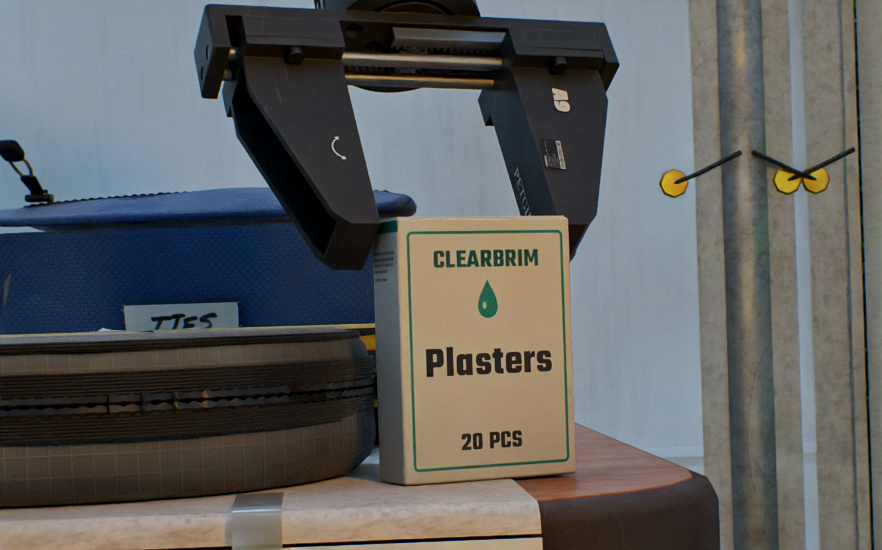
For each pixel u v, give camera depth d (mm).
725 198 1283
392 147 1269
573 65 656
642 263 1282
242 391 570
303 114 608
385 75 651
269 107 606
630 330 1280
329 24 627
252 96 609
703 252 1284
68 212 985
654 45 1283
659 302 1282
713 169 1285
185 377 559
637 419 1280
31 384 545
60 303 976
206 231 965
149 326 961
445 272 590
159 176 1258
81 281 975
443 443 588
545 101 644
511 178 649
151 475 557
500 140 659
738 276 1279
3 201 1251
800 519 1287
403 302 583
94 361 556
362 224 587
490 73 668
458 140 1272
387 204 962
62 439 546
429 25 651
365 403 630
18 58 1253
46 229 1067
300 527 518
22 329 978
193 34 1260
